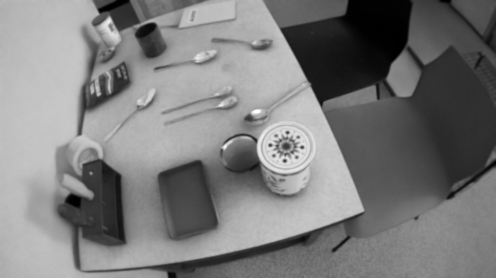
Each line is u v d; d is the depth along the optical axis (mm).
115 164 636
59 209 374
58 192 559
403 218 707
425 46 1682
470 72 584
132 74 801
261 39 793
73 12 784
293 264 1112
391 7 881
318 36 1179
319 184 544
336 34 1177
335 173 551
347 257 1085
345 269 1057
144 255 509
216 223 526
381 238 1099
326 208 516
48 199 508
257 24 836
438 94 756
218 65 758
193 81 740
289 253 1141
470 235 973
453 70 652
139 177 608
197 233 501
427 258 987
